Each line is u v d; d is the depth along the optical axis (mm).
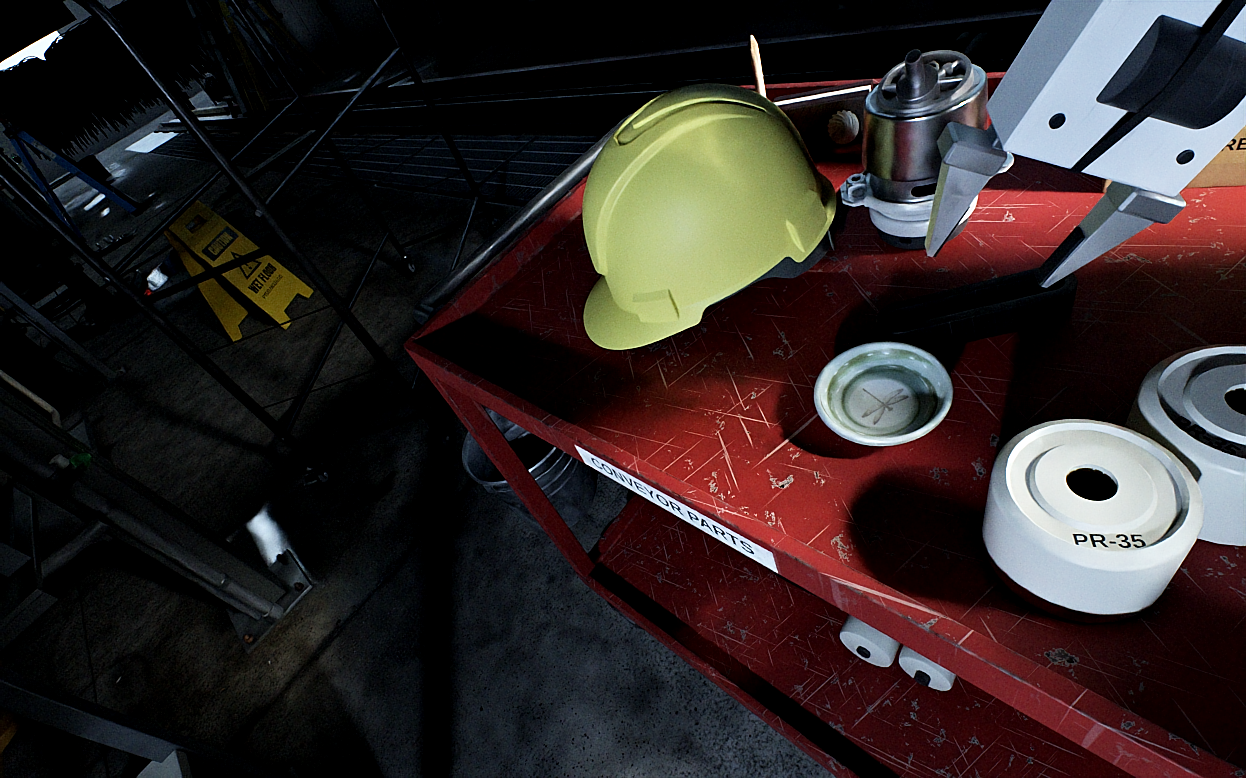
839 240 582
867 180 541
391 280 2793
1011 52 2090
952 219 304
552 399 580
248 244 2832
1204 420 289
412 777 1164
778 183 493
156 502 1355
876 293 516
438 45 5595
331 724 1311
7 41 9375
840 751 768
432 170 3693
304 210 4132
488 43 5713
